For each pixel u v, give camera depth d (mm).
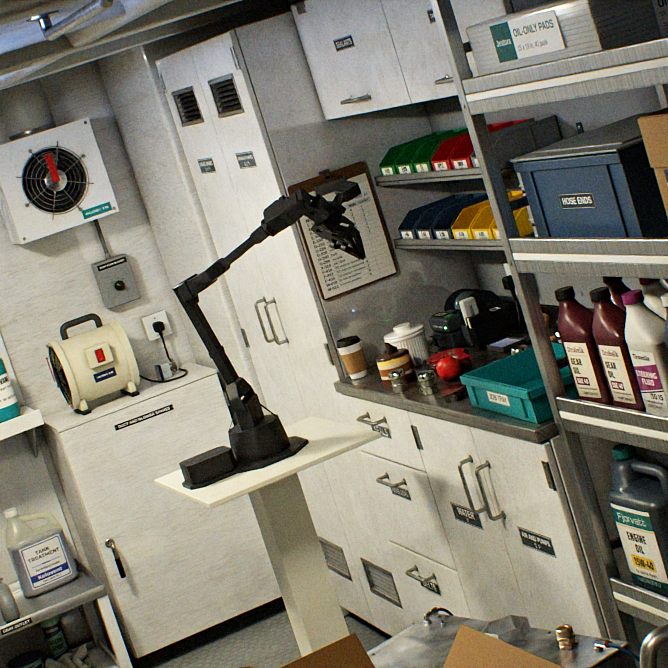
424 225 4453
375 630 5290
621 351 3155
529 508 3621
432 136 4464
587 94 2850
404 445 4225
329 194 4514
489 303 4467
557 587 3628
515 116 4127
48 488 5750
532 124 3912
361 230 4549
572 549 3485
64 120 5729
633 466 3347
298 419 5057
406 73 3914
